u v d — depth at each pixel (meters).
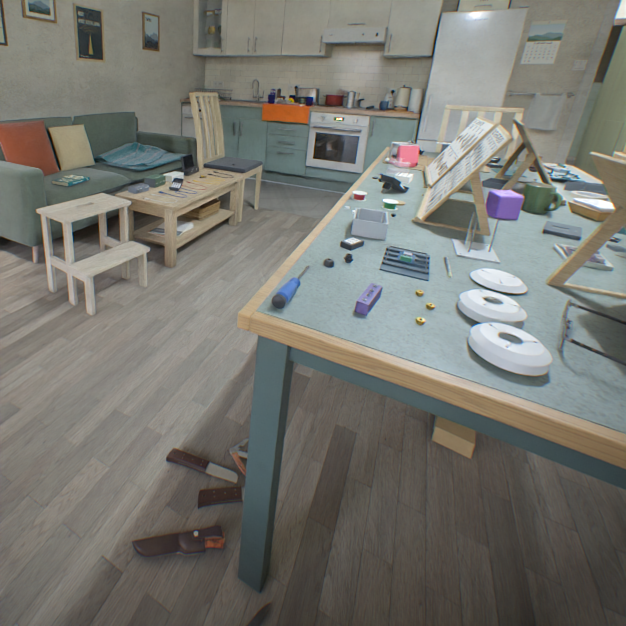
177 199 2.422
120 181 2.905
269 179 4.672
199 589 0.904
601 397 0.530
